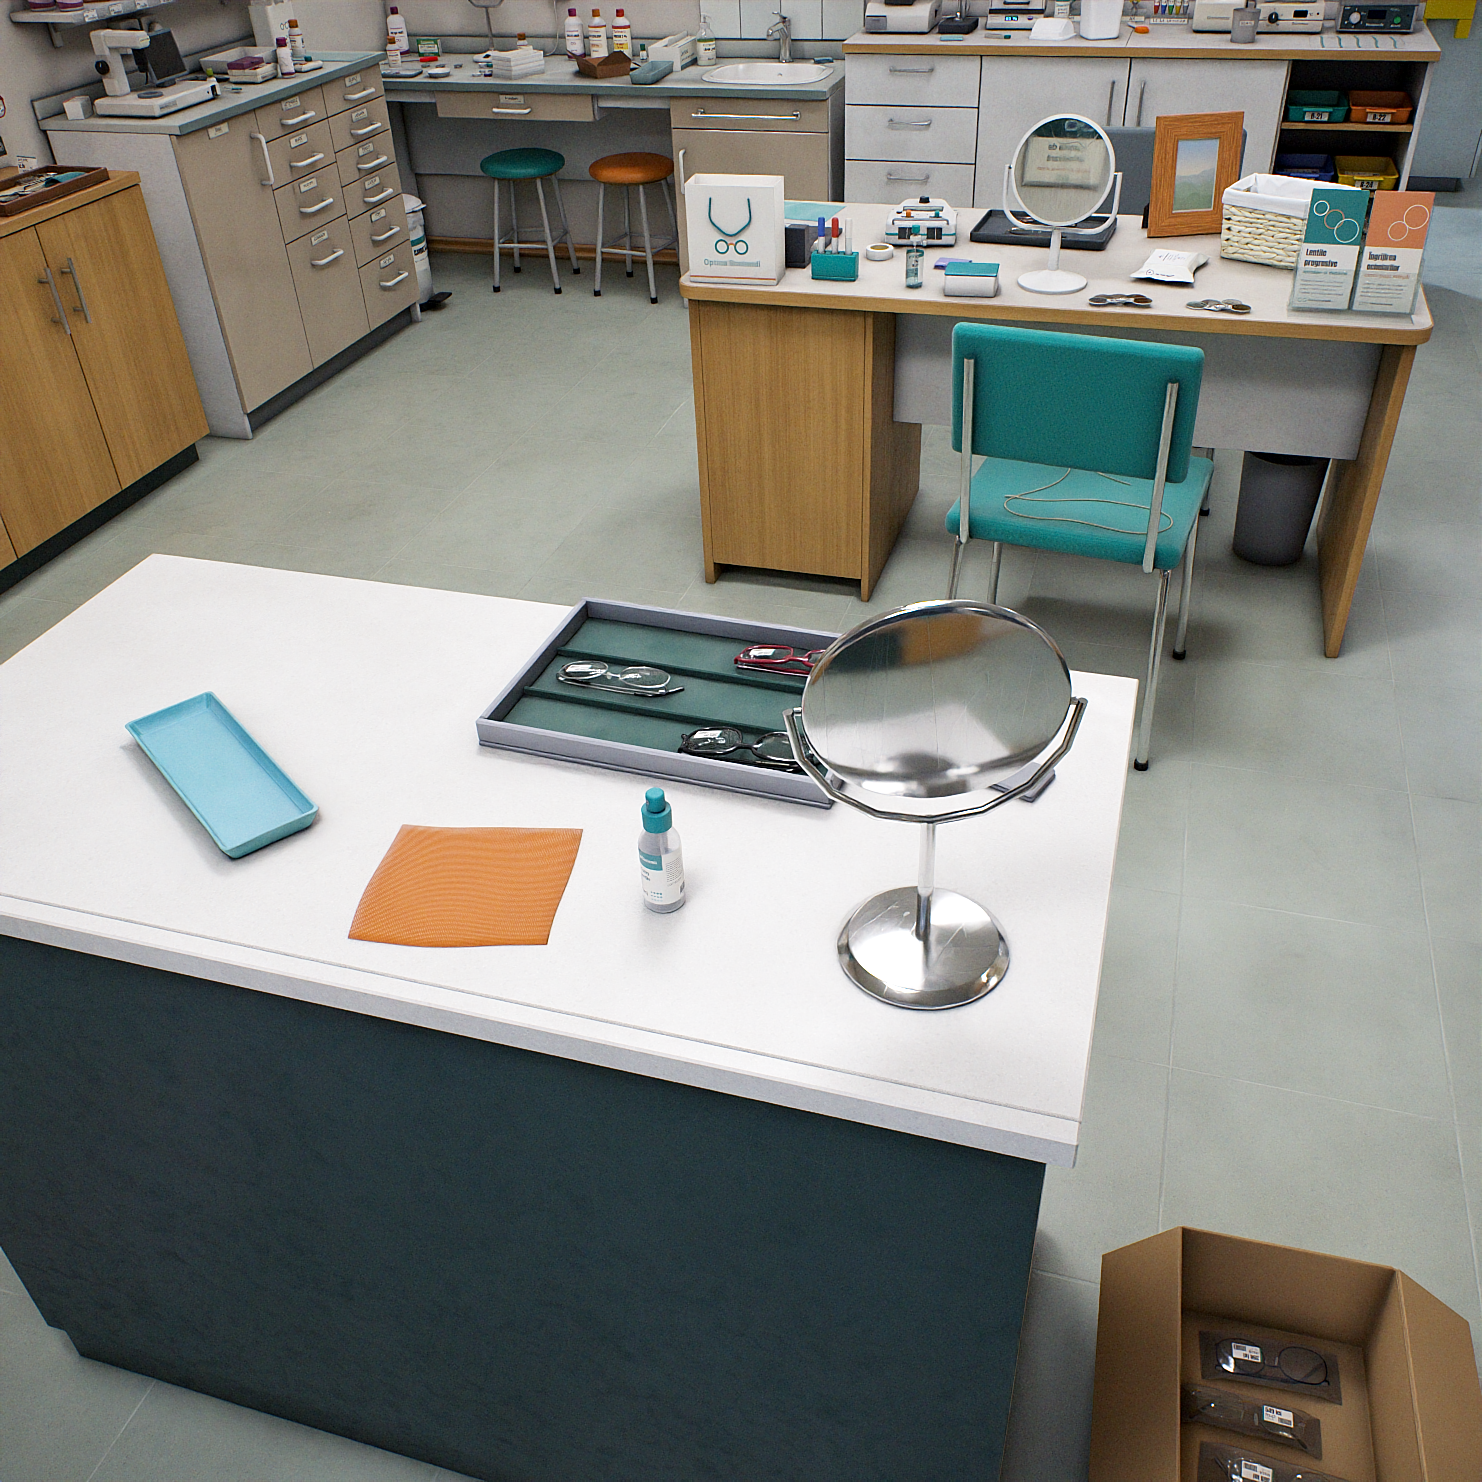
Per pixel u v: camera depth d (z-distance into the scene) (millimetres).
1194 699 2865
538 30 5118
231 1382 1656
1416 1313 1562
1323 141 4567
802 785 1232
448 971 1088
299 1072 1185
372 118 4511
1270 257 2835
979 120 4352
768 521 3192
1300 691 2876
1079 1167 1931
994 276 2721
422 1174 1223
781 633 1448
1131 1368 1557
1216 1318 1735
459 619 1540
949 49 4248
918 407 3175
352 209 4476
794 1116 1020
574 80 4708
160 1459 1639
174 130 3643
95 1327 1646
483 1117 1142
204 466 4016
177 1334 1586
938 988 1039
